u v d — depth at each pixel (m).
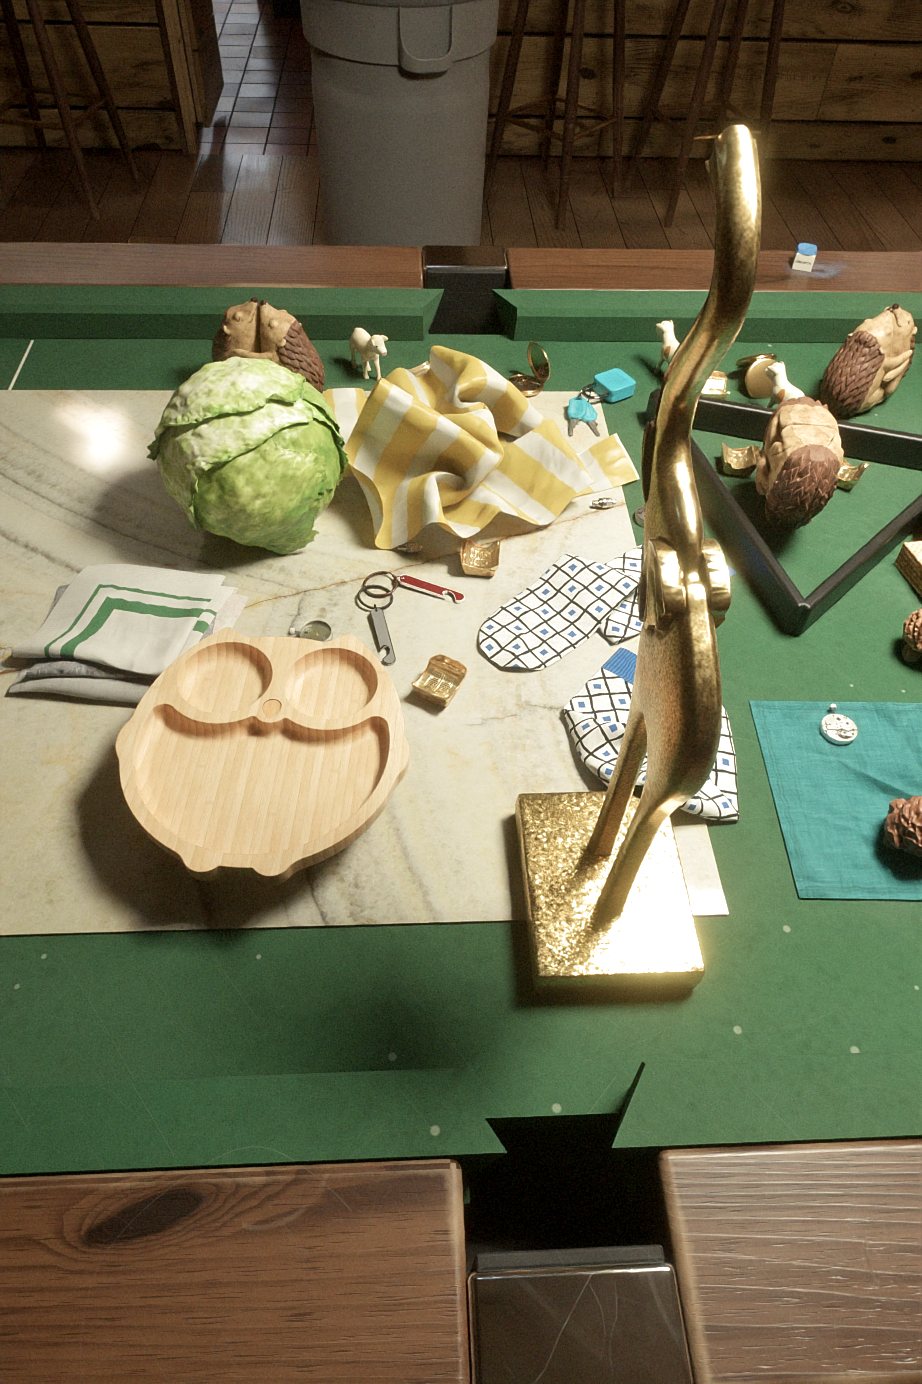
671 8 2.985
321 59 2.375
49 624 0.733
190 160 3.214
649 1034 0.551
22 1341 0.414
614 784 0.530
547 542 0.826
